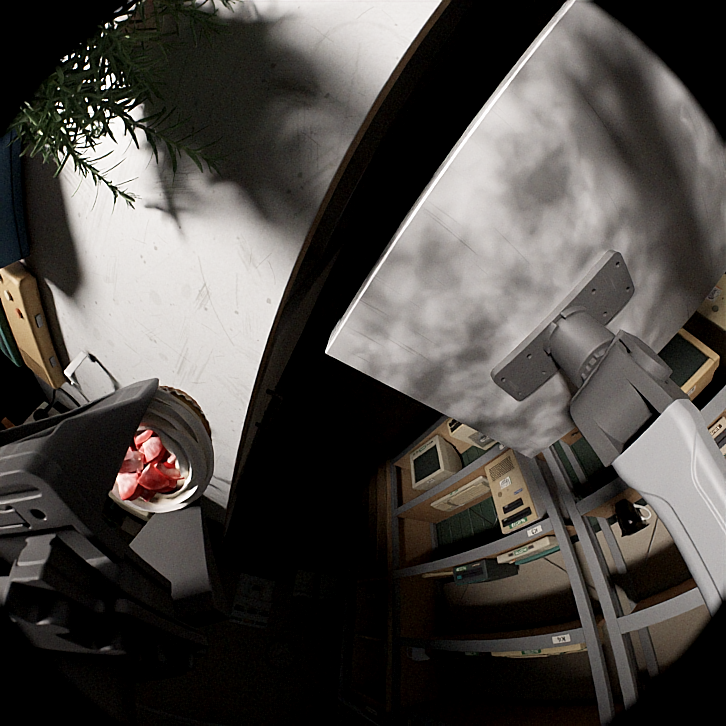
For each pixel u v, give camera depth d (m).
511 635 0.609
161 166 0.131
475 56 0.464
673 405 0.077
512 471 0.882
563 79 0.082
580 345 0.169
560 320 0.200
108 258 0.176
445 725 0.380
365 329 0.237
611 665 0.280
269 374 0.368
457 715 0.449
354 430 1.767
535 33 0.268
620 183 0.119
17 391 1.255
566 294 0.195
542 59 0.076
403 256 0.192
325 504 2.714
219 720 0.688
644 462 0.090
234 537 1.985
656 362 0.094
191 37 0.068
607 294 0.177
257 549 2.017
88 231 0.154
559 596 0.636
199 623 0.065
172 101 0.099
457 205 0.162
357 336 0.242
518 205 0.154
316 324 1.251
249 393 0.286
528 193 0.147
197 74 0.089
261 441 1.948
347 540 2.554
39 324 0.200
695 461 0.059
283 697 1.050
